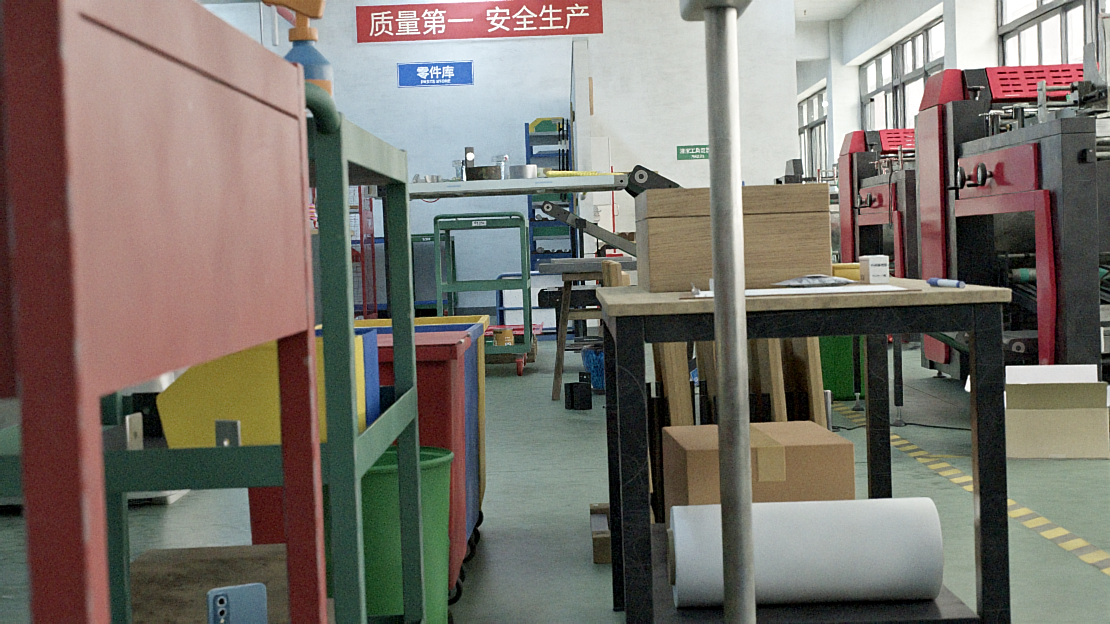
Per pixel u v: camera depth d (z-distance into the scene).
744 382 2.001
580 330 13.735
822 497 2.746
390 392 2.424
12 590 3.617
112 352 0.824
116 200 0.842
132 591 2.168
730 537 2.004
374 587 2.528
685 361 3.609
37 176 0.759
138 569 2.167
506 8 17.256
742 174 17.325
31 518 0.766
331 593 2.537
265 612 2.064
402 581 2.542
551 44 17.286
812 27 22.982
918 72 19.151
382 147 2.090
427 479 2.560
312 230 12.498
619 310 2.311
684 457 2.762
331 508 1.721
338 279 1.711
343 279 1.711
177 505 4.776
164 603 2.169
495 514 4.397
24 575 3.787
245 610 2.049
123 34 0.869
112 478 1.722
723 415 2.002
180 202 0.982
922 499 2.461
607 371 3.166
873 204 10.864
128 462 1.721
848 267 2.986
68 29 0.764
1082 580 3.307
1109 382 7.452
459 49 17.294
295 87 1.420
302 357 1.444
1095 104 6.036
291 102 1.396
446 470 2.612
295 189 1.405
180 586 2.168
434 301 16.908
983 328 2.318
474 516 3.621
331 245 1.710
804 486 2.744
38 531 0.766
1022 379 5.573
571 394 7.175
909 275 9.925
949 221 7.374
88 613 0.768
